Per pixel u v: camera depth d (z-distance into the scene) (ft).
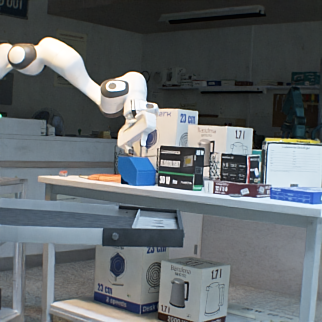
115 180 8.194
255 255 13.978
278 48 23.083
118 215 5.658
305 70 22.383
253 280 14.002
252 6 20.302
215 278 7.958
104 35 25.694
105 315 8.303
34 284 13.177
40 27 23.273
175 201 7.245
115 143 16.723
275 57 23.167
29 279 13.607
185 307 7.929
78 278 14.043
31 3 22.873
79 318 8.291
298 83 21.905
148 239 4.255
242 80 24.091
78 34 24.667
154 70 26.879
